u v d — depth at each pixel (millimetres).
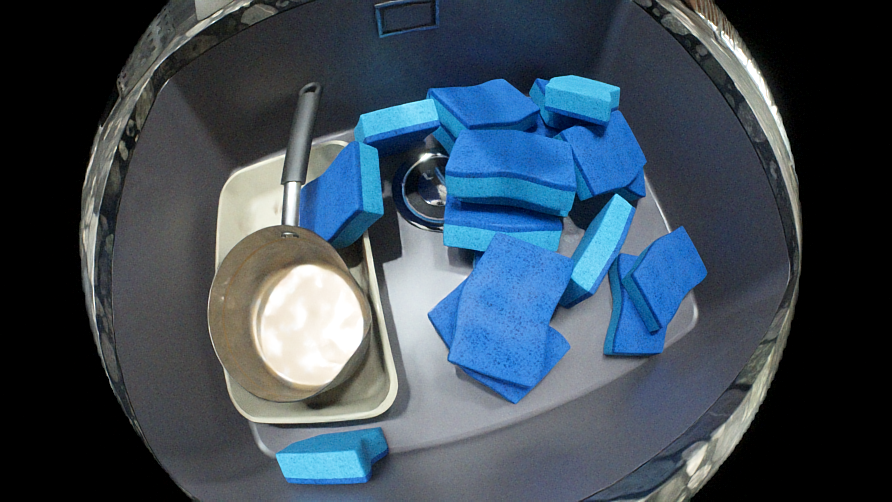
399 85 341
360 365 275
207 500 70
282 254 286
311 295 293
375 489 155
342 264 267
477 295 225
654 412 136
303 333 279
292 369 265
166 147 214
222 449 178
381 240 327
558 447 158
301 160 262
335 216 257
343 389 266
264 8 189
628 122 359
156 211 195
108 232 114
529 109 317
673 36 208
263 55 240
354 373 272
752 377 69
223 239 282
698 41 170
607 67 353
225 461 167
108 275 108
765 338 89
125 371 95
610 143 281
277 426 253
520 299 224
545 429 207
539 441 184
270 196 339
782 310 85
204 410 185
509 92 329
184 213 247
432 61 321
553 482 111
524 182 242
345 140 374
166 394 141
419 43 293
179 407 150
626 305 272
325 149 316
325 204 271
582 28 300
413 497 135
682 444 76
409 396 271
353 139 375
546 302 223
